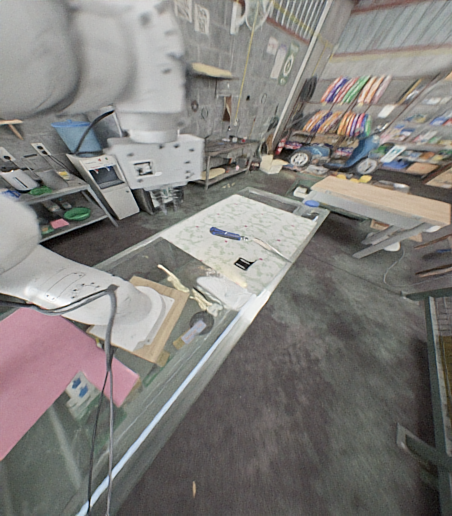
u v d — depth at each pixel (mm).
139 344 315
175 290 450
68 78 80
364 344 1047
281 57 2595
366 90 3017
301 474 678
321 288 1355
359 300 1279
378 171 3707
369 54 3281
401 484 664
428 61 2960
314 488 654
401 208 1180
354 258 1623
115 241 1749
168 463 692
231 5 1640
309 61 3200
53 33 66
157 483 656
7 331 375
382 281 1420
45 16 62
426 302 1156
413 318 1180
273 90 3012
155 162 212
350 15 3140
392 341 1063
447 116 2900
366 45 3260
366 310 1219
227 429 767
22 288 199
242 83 2378
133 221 2036
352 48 3382
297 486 657
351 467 693
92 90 93
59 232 1494
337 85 3189
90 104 103
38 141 1324
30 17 60
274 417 798
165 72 136
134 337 306
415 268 1539
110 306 193
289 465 694
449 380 824
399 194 1362
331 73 3745
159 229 1922
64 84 81
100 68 87
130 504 621
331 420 794
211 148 2312
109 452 248
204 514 609
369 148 3050
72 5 61
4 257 78
